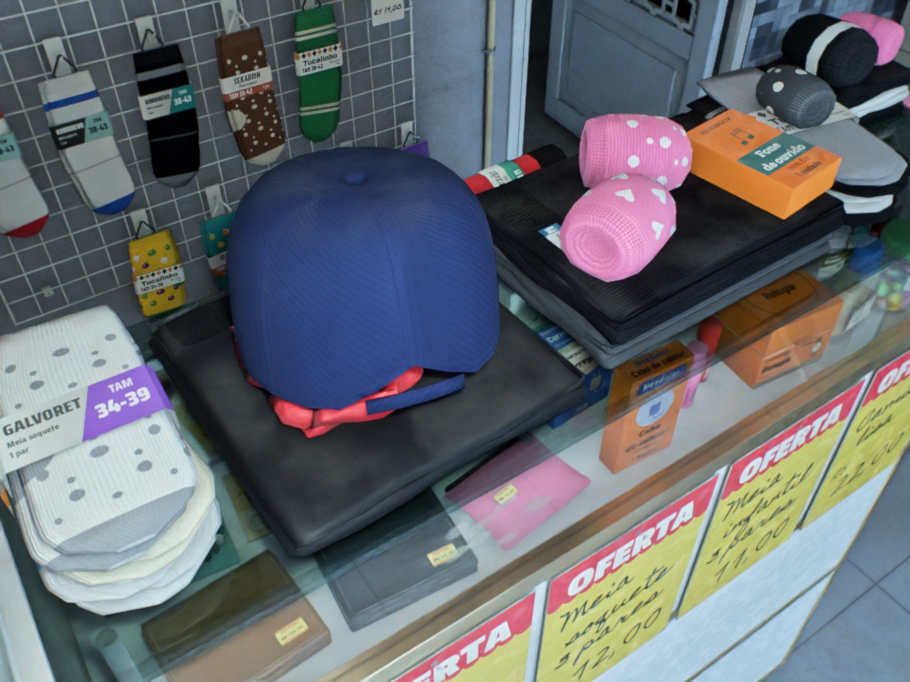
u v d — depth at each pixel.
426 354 0.475
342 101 1.746
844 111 0.774
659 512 0.734
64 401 0.510
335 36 1.607
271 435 0.538
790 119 0.742
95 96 1.395
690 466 0.736
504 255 0.661
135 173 1.577
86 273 1.621
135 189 1.596
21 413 0.503
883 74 0.849
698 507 0.784
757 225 0.644
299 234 0.453
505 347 0.598
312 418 0.521
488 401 0.559
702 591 0.957
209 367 0.581
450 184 0.494
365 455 0.528
